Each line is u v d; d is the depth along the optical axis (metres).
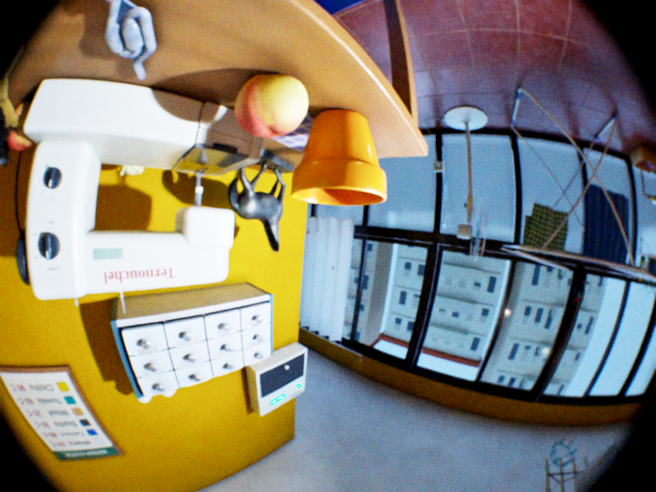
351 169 0.235
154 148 0.211
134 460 0.275
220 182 0.604
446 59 0.624
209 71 0.158
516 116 0.803
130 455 0.272
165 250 0.257
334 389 1.701
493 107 0.842
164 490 0.307
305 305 2.266
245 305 0.578
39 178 0.071
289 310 0.931
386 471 0.782
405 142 0.339
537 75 0.388
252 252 0.743
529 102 0.609
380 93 0.205
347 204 0.368
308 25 0.107
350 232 1.911
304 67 0.169
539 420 0.679
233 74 0.172
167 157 0.259
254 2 0.075
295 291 0.947
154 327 0.343
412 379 1.596
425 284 1.608
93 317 0.311
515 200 1.069
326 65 0.164
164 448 0.409
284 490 0.631
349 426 1.239
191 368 0.413
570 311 0.737
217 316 0.474
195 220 0.288
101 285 0.177
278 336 0.893
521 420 0.815
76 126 0.089
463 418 1.135
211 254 0.321
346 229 1.902
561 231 0.666
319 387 1.718
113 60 0.075
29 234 0.068
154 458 0.354
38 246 0.083
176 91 0.180
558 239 0.681
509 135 1.012
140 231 0.254
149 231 0.267
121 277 0.202
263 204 0.490
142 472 0.273
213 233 0.317
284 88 0.167
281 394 0.825
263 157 0.458
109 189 0.334
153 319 0.355
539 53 0.259
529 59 0.334
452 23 0.385
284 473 0.765
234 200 0.426
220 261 0.336
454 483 0.537
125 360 0.286
